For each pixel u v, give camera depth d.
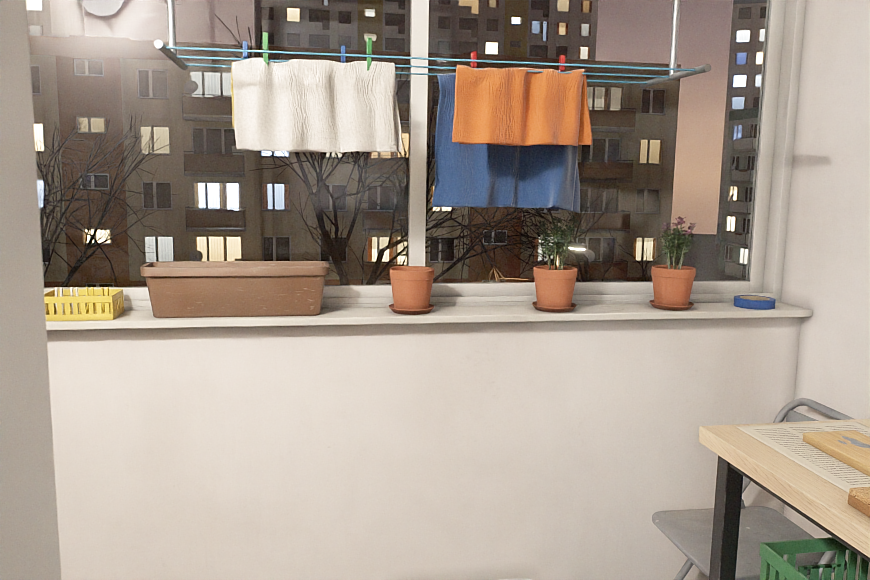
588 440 2.164
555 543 2.194
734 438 1.555
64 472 1.926
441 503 2.115
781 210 2.270
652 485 2.220
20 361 0.402
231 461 1.996
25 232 0.411
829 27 2.092
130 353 1.911
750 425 1.639
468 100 1.700
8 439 0.385
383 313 2.005
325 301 2.076
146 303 1.996
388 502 2.088
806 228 2.195
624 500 2.212
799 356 2.232
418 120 2.057
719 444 1.552
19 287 0.402
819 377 2.146
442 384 2.064
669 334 2.158
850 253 2.020
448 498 2.116
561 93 1.732
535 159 1.855
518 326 2.077
